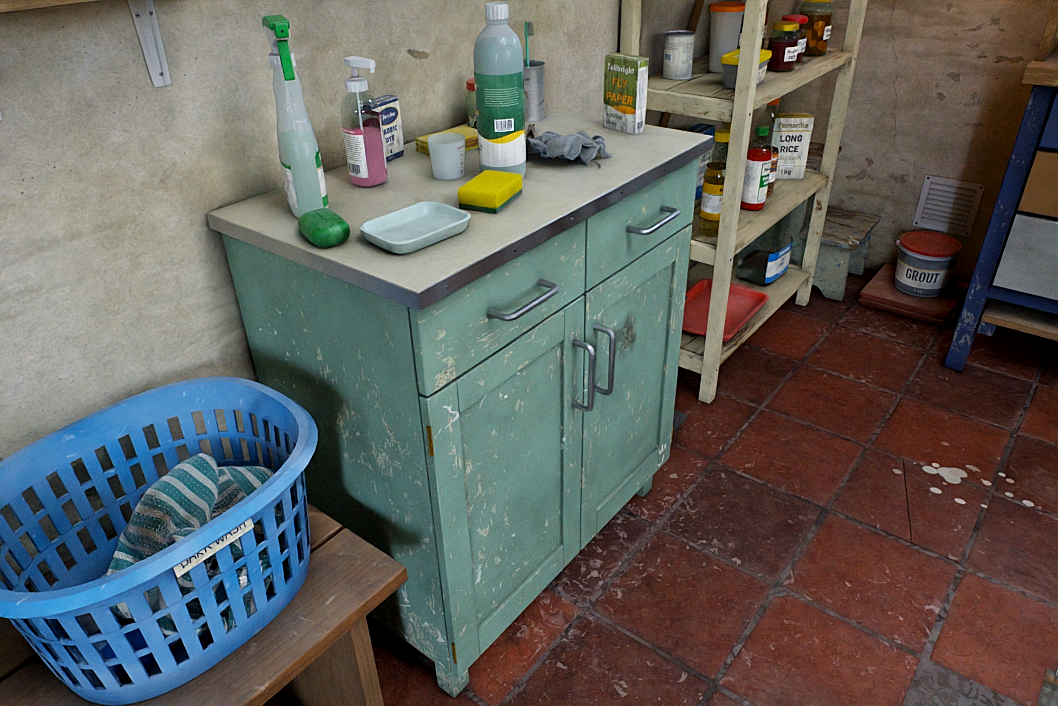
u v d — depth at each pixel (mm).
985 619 1557
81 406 1114
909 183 2702
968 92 2472
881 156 2721
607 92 1456
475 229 1082
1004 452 1998
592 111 1907
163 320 1173
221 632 964
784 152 2371
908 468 1950
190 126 1111
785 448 2030
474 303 1047
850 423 2114
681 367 2372
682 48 1955
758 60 1725
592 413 1440
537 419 1299
